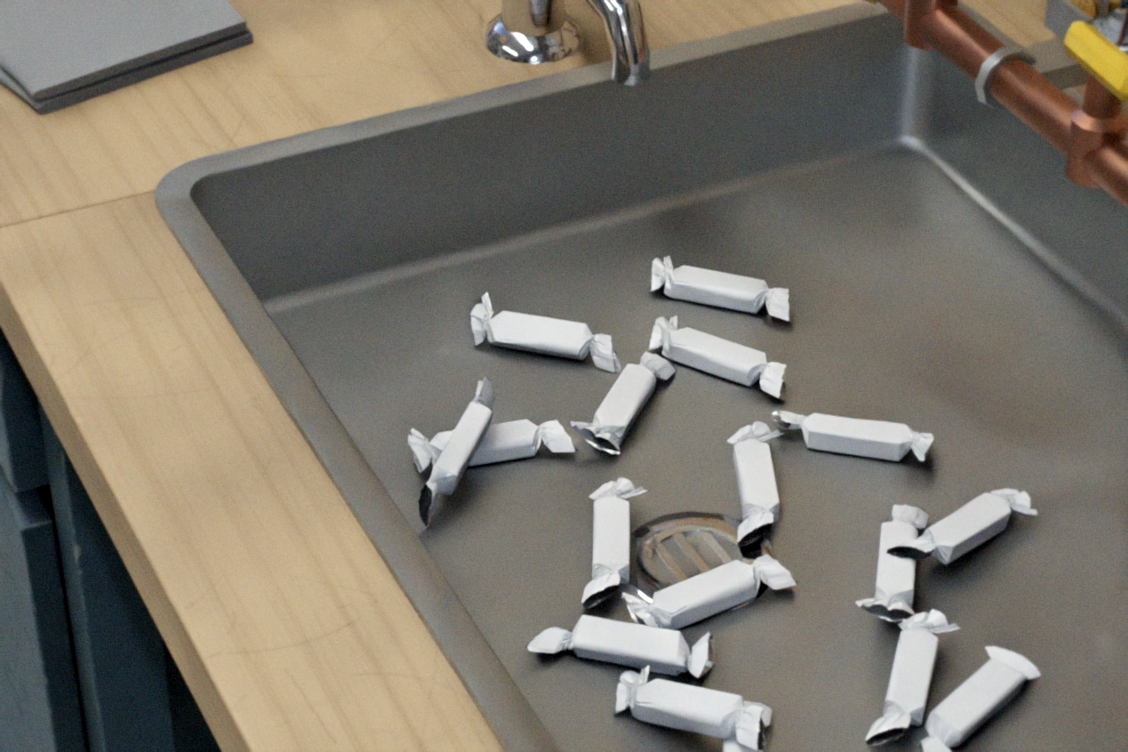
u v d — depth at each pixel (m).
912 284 1.267
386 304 1.253
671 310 1.249
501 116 1.251
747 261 1.283
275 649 0.942
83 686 1.416
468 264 1.281
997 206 1.318
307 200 1.228
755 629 1.065
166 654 1.409
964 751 1.008
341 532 0.995
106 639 1.367
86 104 1.256
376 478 1.015
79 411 1.058
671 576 1.092
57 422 1.093
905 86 1.352
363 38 1.309
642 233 1.304
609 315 1.246
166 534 0.995
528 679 1.041
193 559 0.983
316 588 0.969
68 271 1.140
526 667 1.046
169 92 1.265
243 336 1.092
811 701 1.031
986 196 1.325
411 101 1.258
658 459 1.156
